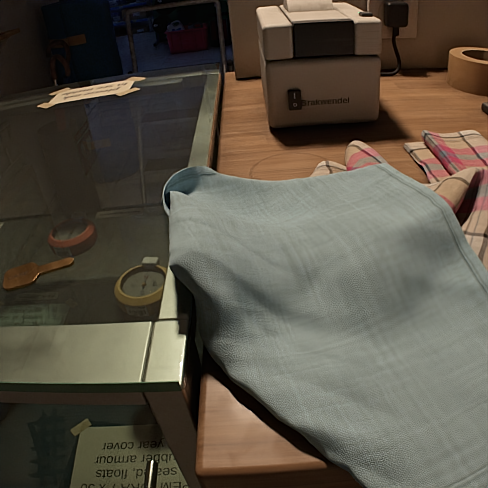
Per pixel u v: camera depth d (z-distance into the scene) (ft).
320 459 0.620
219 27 6.463
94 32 6.576
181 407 0.724
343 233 0.916
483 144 1.327
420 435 0.622
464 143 1.357
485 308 0.802
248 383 0.703
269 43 1.436
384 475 0.577
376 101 1.562
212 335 0.768
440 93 1.905
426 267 0.860
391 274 0.839
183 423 0.756
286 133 1.629
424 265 0.861
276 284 0.854
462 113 1.688
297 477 0.621
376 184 1.053
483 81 1.820
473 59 1.839
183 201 0.970
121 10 22.248
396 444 0.610
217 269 0.786
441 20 2.089
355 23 1.400
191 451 0.823
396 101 1.840
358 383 0.701
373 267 0.844
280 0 2.052
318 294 0.852
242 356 0.740
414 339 0.782
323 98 1.555
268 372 0.718
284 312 0.841
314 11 1.610
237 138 1.630
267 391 0.684
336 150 1.475
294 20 1.444
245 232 0.925
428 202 0.935
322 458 0.621
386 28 2.100
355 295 0.828
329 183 1.099
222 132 1.694
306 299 0.854
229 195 1.136
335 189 1.077
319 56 1.491
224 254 0.817
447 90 1.938
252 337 0.780
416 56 2.213
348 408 0.660
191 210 0.939
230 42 17.732
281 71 1.495
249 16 2.099
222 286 0.774
